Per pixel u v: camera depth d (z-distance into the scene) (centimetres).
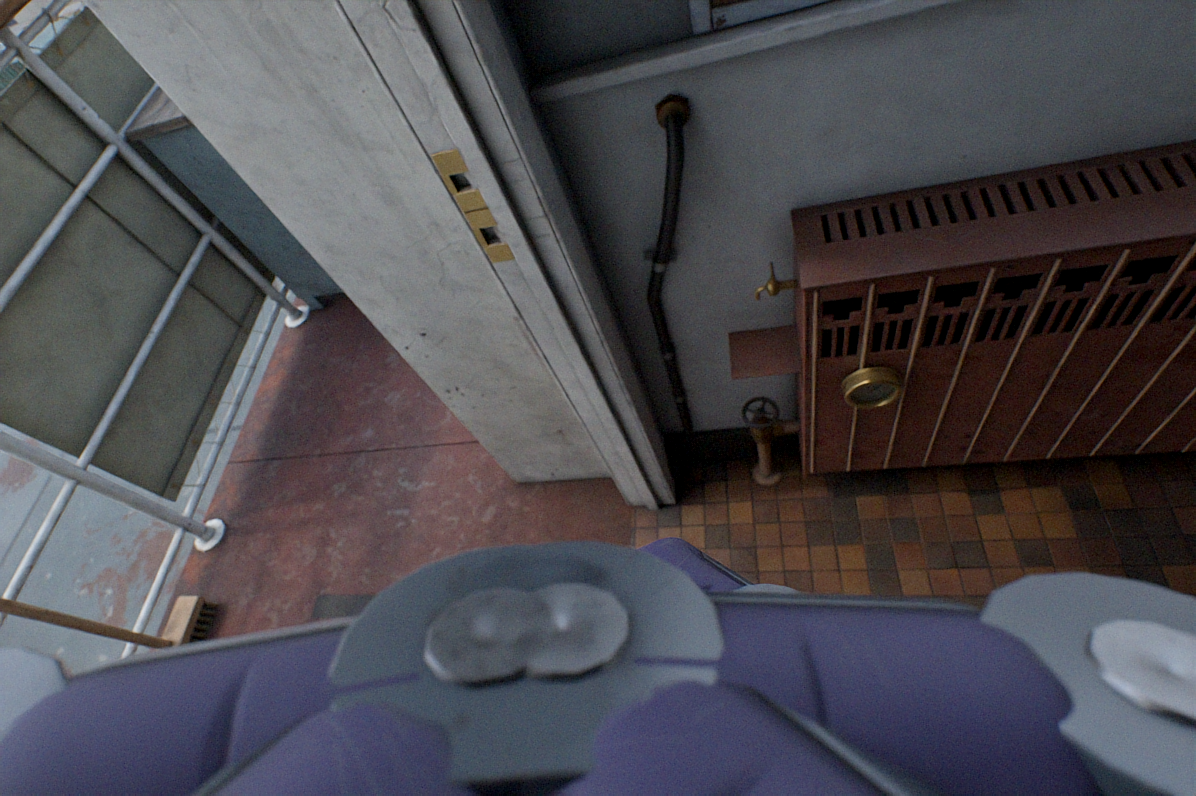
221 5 65.2
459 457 175.3
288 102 74.2
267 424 205.7
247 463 198.8
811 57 70.6
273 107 74.9
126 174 174.7
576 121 79.5
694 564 11.9
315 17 65.5
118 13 66.6
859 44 69.0
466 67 60.8
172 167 178.5
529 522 158.0
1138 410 100.6
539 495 161.3
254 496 190.4
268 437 202.3
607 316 99.0
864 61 70.6
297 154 80.5
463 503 166.8
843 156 81.1
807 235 85.6
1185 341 85.4
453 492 169.6
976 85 72.0
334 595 163.4
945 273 78.1
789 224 91.3
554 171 78.6
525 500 161.7
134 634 152.2
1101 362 90.9
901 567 127.4
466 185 74.4
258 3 64.7
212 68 71.2
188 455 184.1
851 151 80.4
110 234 168.5
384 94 72.5
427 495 171.7
